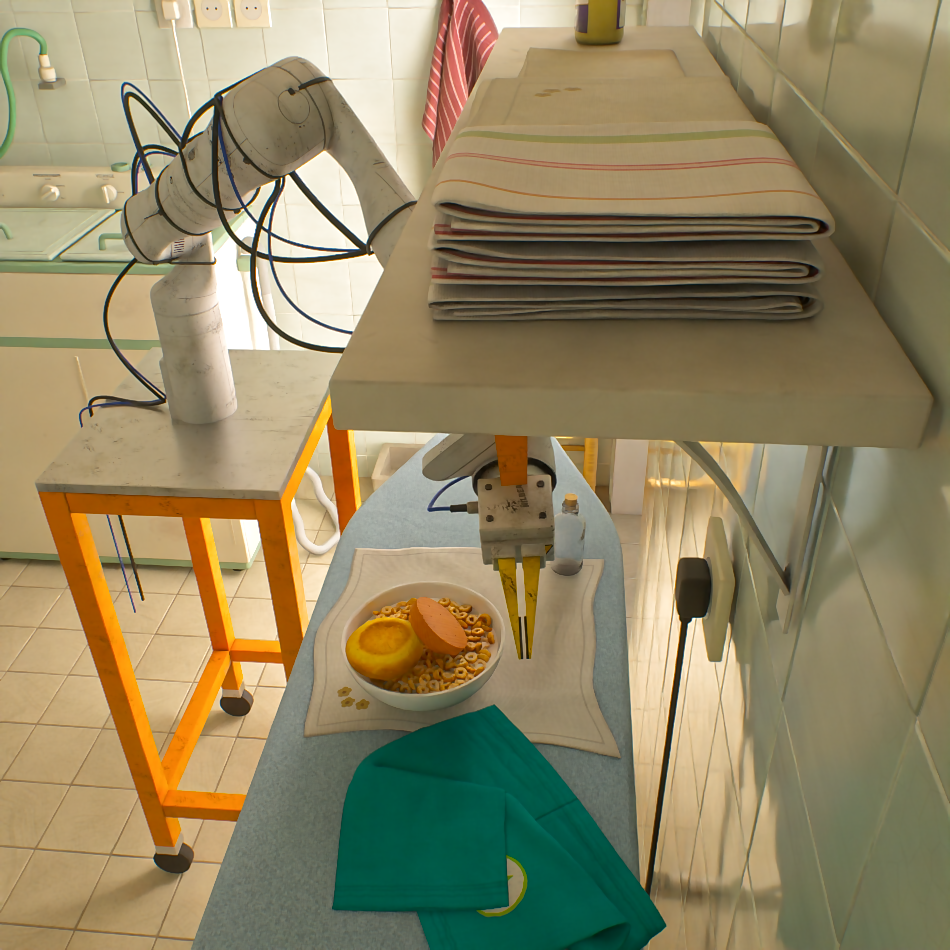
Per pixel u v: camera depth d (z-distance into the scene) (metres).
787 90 0.615
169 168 1.084
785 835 0.547
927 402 0.333
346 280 2.549
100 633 1.425
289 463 1.303
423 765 0.888
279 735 0.925
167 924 1.682
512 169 0.429
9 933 1.675
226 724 2.073
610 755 0.894
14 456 2.354
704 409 0.343
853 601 0.437
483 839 0.807
